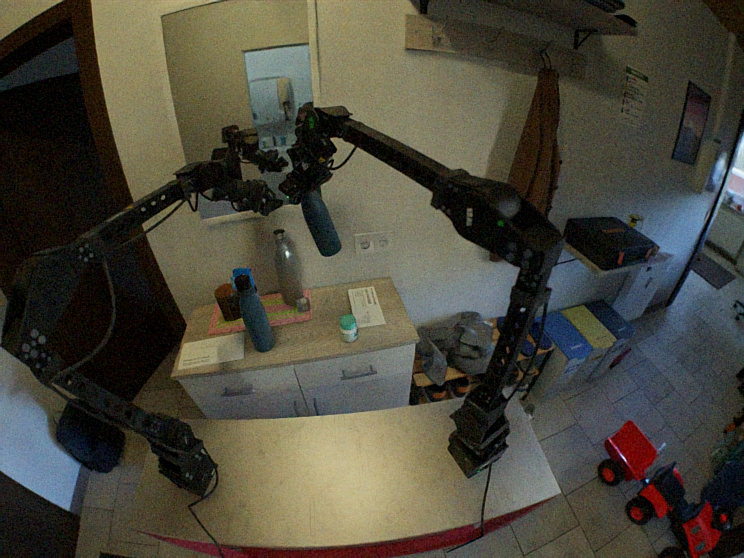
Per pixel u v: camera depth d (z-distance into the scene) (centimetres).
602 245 103.1
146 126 66.6
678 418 130.2
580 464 124.3
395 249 114.1
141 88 59.6
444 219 110.9
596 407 150.9
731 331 181.9
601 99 90.1
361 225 104.9
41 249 93.1
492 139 94.9
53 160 90.0
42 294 21.9
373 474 58.1
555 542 94.9
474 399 50.7
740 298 222.4
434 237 114.8
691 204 144.2
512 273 136.9
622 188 120.9
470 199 33.2
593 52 77.3
